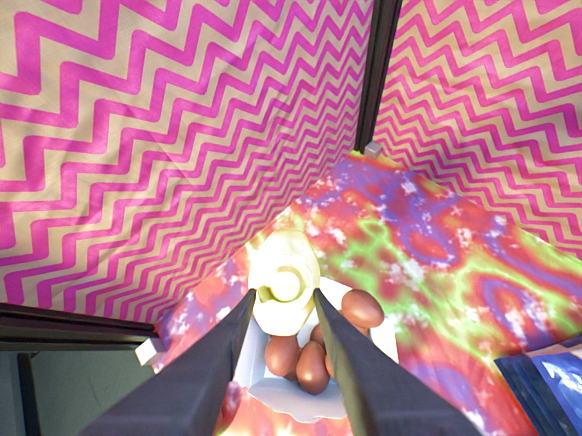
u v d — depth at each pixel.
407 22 0.431
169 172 0.332
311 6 0.335
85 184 0.265
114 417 0.051
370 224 0.588
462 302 0.467
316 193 0.663
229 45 0.287
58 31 0.185
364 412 0.058
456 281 0.490
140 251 0.377
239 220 0.523
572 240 0.466
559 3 0.291
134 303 0.439
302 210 0.637
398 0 0.407
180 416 0.052
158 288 0.463
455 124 0.490
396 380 0.065
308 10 0.335
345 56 0.450
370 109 0.582
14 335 0.269
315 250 0.569
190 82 0.281
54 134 0.221
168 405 0.055
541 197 0.458
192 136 0.324
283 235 0.188
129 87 0.241
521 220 0.520
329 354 0.099
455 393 0.393
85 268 0.326
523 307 0.448
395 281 0.506
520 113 0.396
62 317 0.330
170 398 0.057
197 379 0.064
